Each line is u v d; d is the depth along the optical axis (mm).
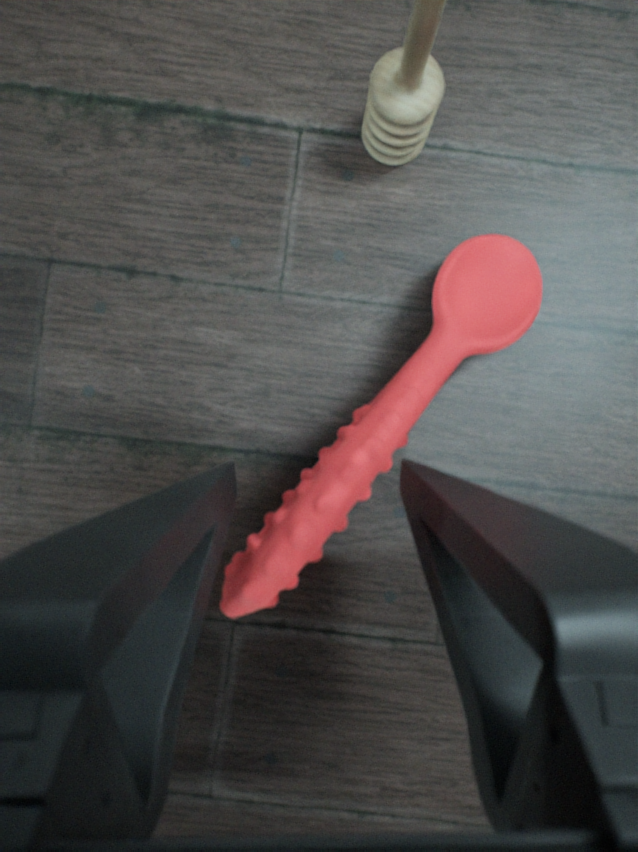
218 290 176
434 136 180
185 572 119
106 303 174
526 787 81
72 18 177
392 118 155
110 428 173
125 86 177
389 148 171
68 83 176
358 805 171
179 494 115
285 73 179
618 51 183
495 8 183
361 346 177
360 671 173
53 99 176
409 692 173
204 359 175
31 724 66
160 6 178
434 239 179
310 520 121
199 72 178
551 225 180
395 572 174
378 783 171
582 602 71
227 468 136
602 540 88
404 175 179
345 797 171
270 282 176
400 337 177
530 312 162
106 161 176
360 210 178
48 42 177
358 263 178
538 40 183
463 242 165
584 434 178
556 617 70
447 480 123
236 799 170
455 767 172
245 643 172
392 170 179
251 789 170
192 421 174
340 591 173
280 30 180
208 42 179
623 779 60
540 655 74
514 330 158
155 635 109
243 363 175
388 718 172
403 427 134
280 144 178
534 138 181
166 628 110
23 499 171
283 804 170
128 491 172
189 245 176
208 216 176
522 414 178
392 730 172
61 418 172
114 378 173
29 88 176
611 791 61
